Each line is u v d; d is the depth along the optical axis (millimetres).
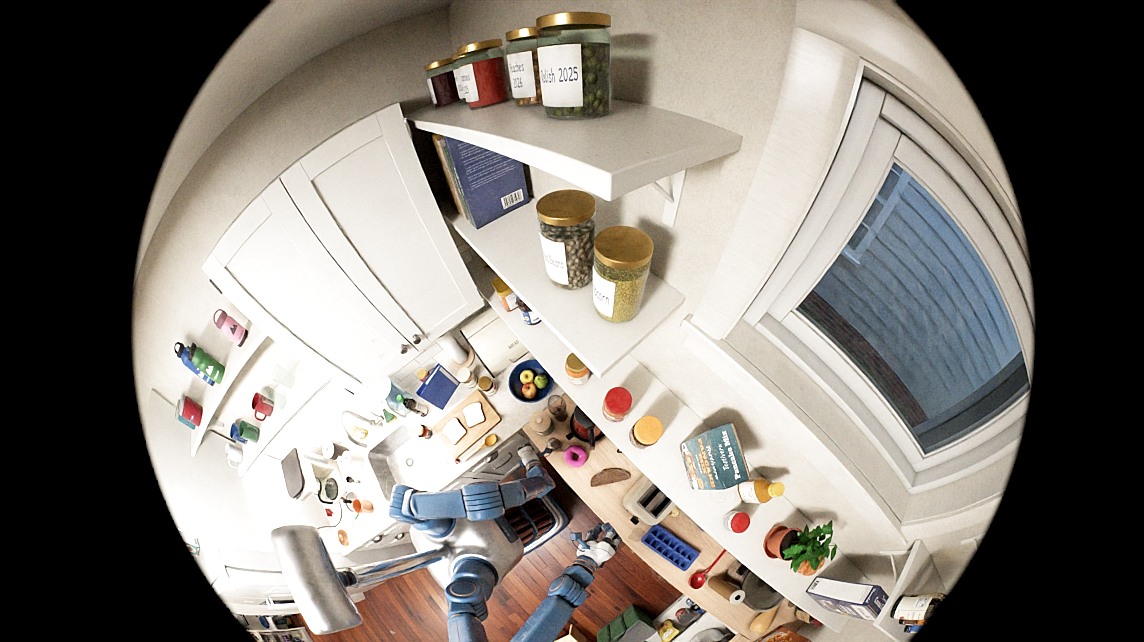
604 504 1003
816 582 351
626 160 165
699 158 205
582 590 411
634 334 459
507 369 1376
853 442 331
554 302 503
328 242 425
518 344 1355
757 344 470
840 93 103
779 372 434
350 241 477
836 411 374
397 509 537
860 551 316
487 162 538
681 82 237
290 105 240
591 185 171
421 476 1190
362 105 426
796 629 443
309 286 441
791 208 233
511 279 541
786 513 533
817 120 143
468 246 1084
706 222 364
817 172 183
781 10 78
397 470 1195
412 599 1157
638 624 1128
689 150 187
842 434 346
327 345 564
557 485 1815
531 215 671
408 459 1238
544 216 381
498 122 256
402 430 1223
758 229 286
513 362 1336
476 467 1246
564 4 221
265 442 511
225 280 217
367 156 386
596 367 427
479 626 340
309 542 183
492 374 1321
